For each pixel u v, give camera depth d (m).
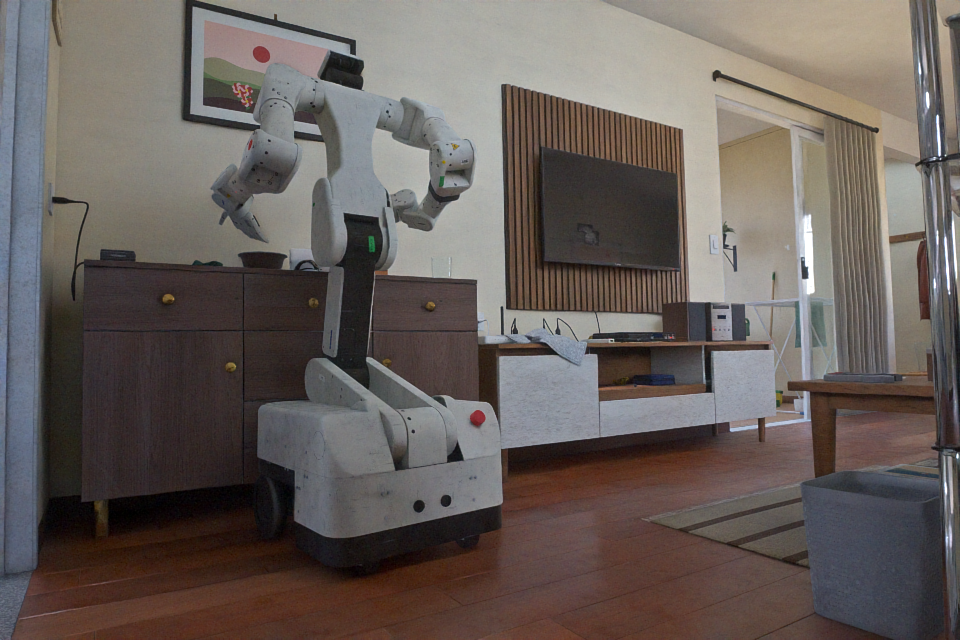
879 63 4.161
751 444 3.257
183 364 1.834
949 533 0.613
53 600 1.298
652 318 3.451
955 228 5.796
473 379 2.357
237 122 2.318
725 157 6.144
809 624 1.131
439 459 1.544
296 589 1.357
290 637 1.123
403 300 2.223
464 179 1.911
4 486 1.454
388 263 1.865
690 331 3.150
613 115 3.345
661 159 3.538
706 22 3.621
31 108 1.534
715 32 3.739
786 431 3.720
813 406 1.625
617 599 1.273
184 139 2.237
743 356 3.197
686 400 2.949
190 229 2.231
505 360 2.417
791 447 3.130
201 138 2.267
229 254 2.298
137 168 2.151
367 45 2.638
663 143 3.542
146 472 1.766
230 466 1.887
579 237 3.067
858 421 4.119
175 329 1.828
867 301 4.576
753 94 4.077
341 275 1.794
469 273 2.841
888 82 4.467
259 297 1.961
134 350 1.768
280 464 1.596
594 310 3.192
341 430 1.427
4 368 1.467
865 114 4.860
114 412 1.733
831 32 3.743
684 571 1.423
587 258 3.087
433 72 2.801
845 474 1.304
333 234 1.727
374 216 1.850
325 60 1.901
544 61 3.147
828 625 1.124
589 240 3.100
